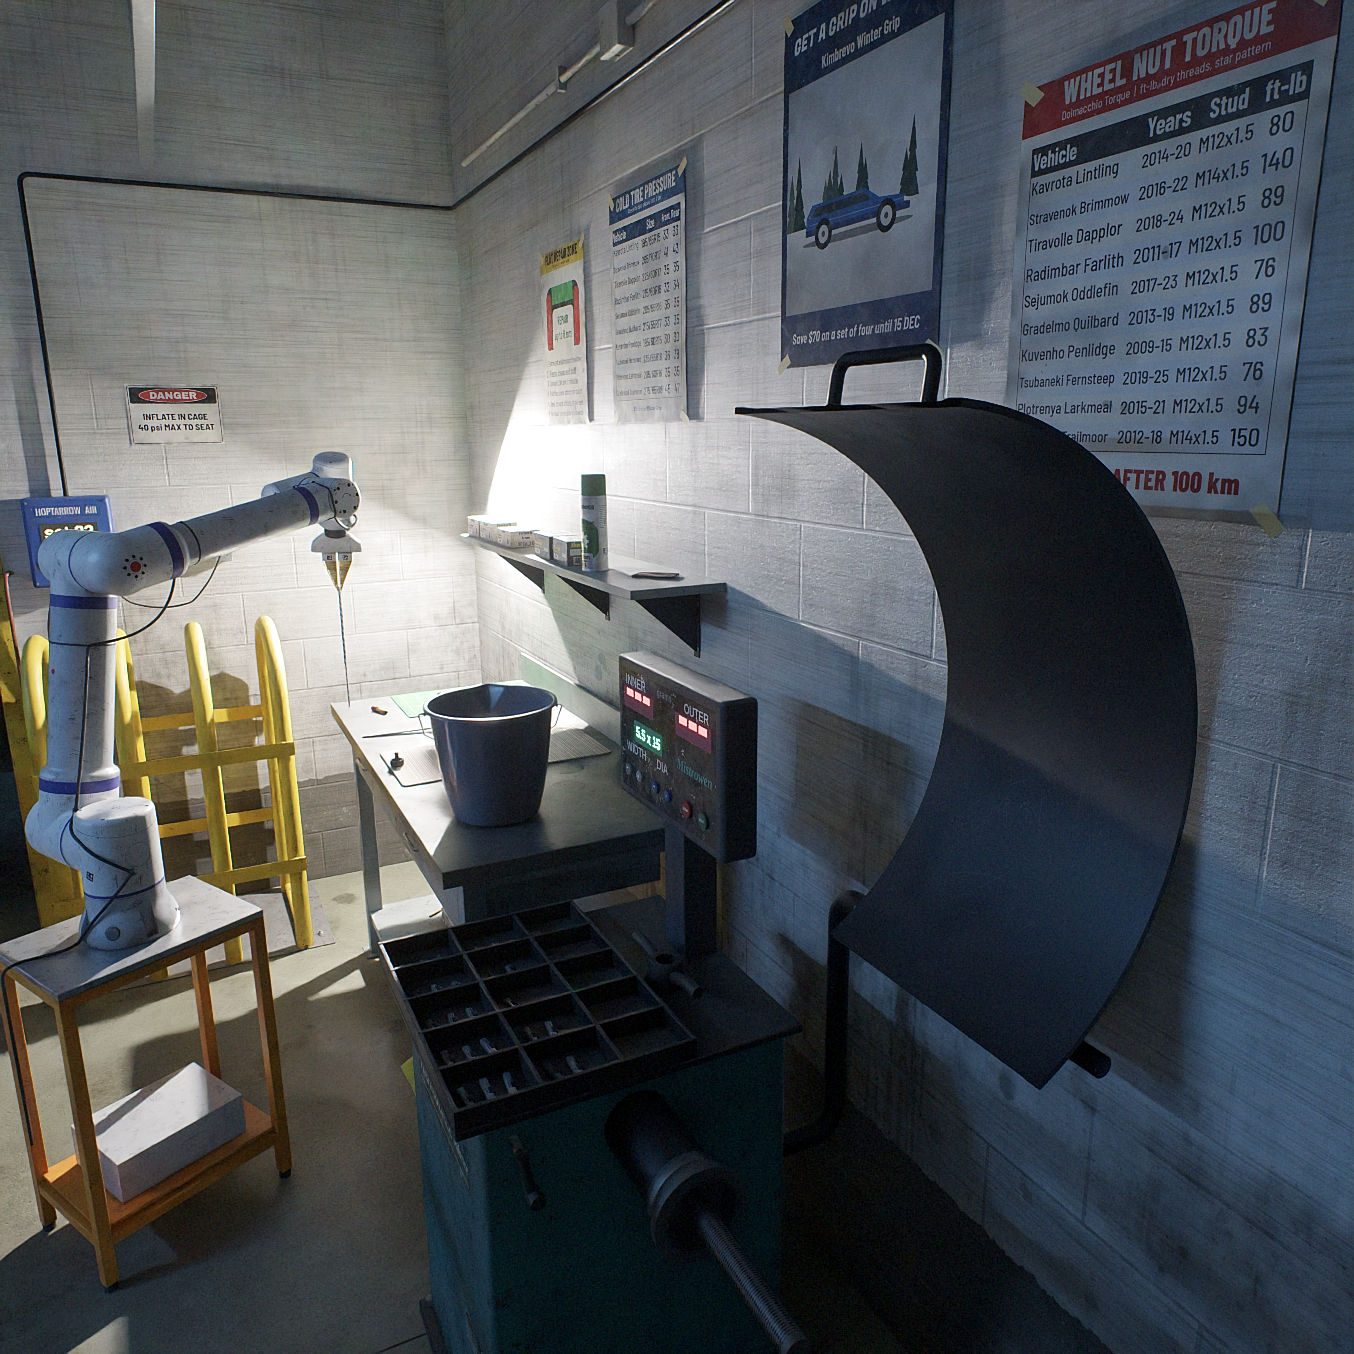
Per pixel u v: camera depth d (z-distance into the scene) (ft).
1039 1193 5.314
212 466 12.067
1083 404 4.484
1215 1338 4.431
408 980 5.992
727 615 7.613
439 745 7.484
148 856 7.200
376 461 12.888
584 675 10.470
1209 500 3.994
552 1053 5.282
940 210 5.133
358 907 12.821
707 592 7.515
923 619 5.622
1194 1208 4.452
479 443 12.899
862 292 5.759
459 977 6.067
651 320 8.164
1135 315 4.200
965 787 5.233
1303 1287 4.030
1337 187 3.455
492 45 10.797
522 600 12.045
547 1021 5.554
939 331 5.253
